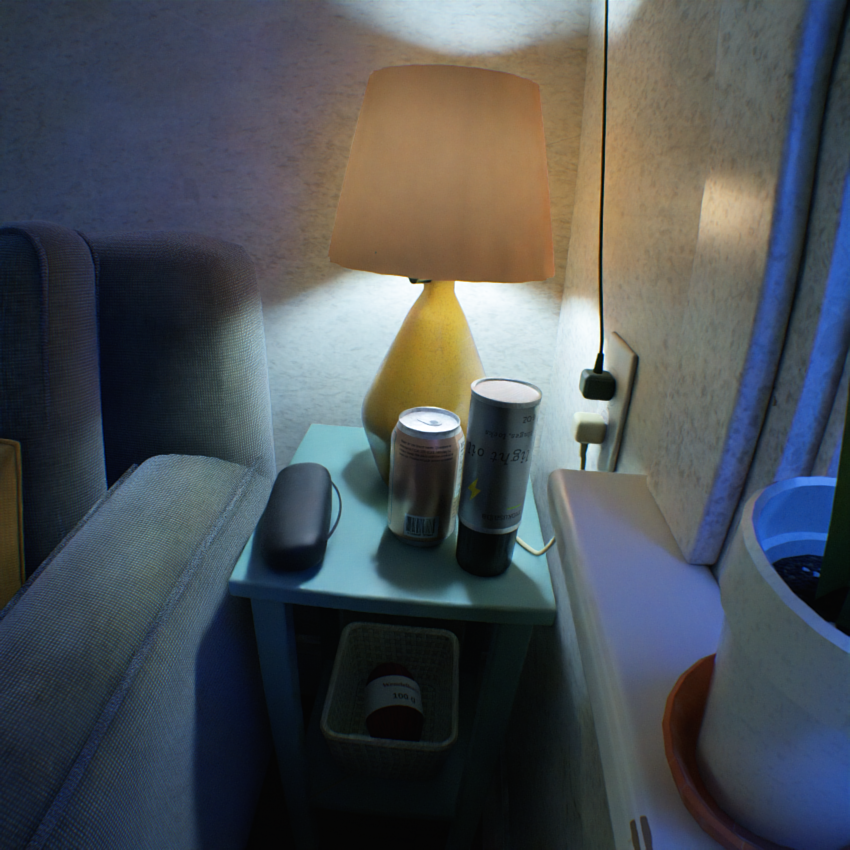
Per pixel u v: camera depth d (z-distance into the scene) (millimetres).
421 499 529
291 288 753
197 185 699
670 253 364
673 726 166
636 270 438
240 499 642
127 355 602
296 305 763
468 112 445
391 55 621
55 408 513
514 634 517
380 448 618
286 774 644
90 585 438
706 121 294
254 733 674
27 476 506
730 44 221
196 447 653
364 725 805
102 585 442
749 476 248
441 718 788
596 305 561
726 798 141
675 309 354
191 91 644
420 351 583
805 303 205
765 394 231
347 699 819
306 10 597
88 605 417
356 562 532
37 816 265
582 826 399
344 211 520
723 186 245
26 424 495
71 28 603
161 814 389
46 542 531
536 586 515
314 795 692
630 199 454
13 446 466
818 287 195
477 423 468
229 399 640
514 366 781
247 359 645
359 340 779
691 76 310
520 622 492
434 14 595
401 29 605
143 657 400
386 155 471
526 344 767
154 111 655
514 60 615
